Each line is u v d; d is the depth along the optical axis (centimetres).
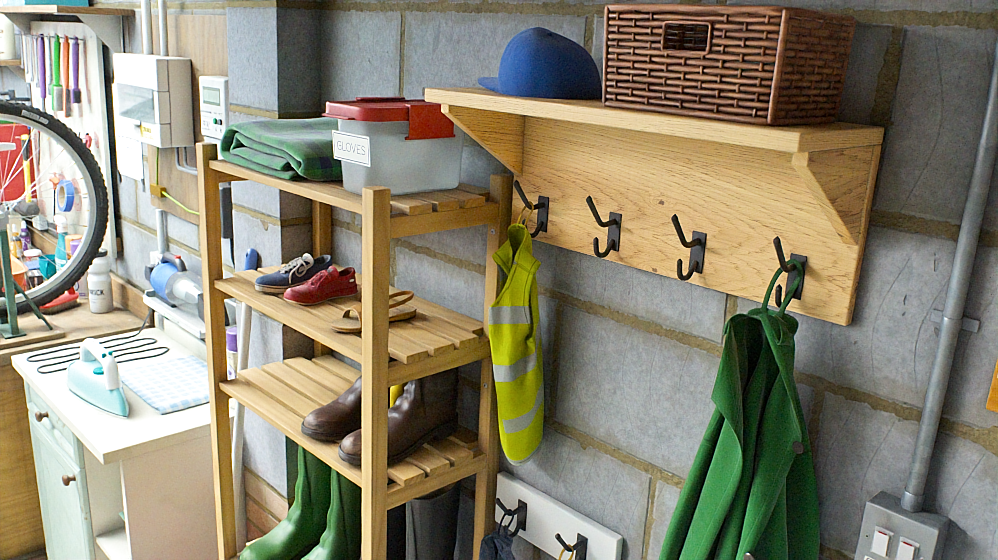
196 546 208.3
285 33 167.8
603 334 130.6
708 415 118.7
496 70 138.2
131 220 268.7
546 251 136.6
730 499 103.3
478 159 144.8
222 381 171.6
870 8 93.6
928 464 95.4
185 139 219.9
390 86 159.3
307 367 181.2
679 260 110.6
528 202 129.8
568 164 127.8
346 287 158.6
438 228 130.1
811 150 82.8
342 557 175.4
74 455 210.7
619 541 133.6
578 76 110.5
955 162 89.8
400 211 126.4
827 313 101.4
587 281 131.2
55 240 328.2
